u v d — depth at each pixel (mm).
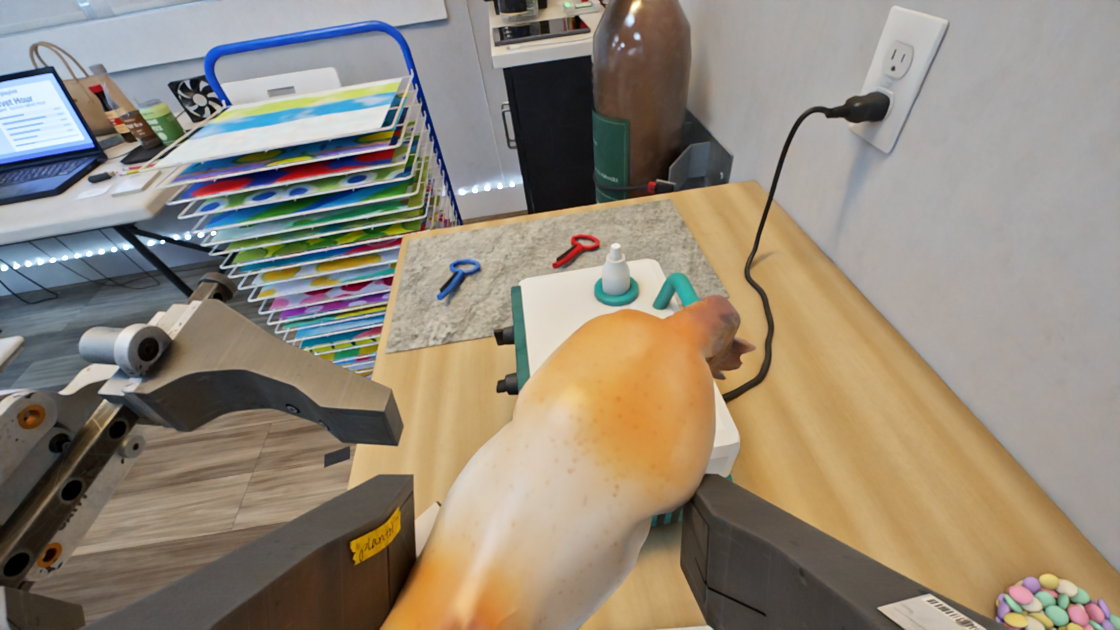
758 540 80
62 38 1478
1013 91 312
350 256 868
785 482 358
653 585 315
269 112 856
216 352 144
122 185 1063
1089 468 302
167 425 148
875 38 423
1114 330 276
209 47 1561
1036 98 298
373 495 95
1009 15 305
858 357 437
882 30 414
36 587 1134
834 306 488
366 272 936
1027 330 330
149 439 1443
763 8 598
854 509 338
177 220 2026
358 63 1681
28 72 1113
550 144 1155
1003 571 299
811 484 354
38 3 1448
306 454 1346
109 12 1499
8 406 112
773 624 78
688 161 849
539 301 364
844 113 422
